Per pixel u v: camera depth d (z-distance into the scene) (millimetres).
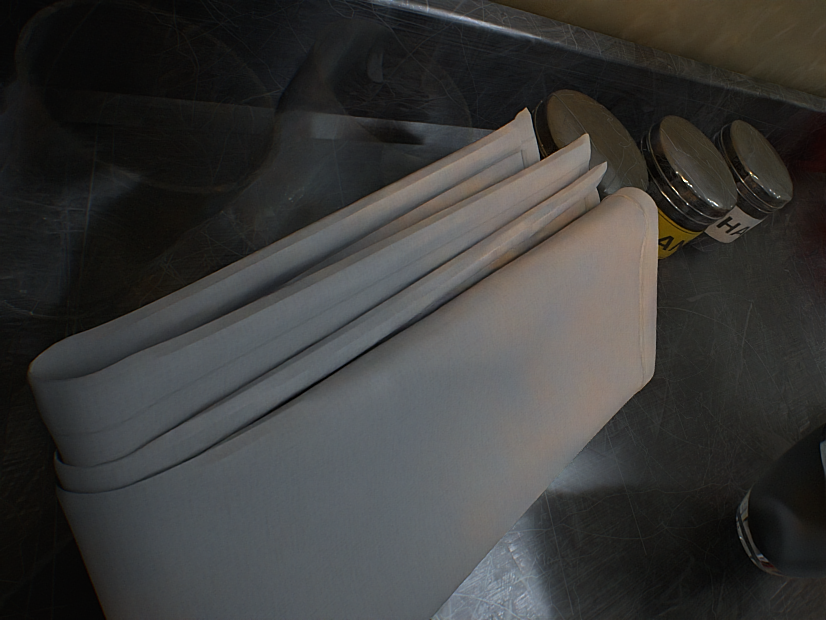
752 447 486
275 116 338
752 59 609
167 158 296
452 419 244
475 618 290
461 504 257
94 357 164
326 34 311
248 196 314
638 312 356
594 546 350
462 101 404
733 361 524
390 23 324
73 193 264
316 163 349
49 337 236
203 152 309
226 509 175
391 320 224
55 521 214
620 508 375
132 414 157
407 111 388
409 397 217
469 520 260
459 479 256
